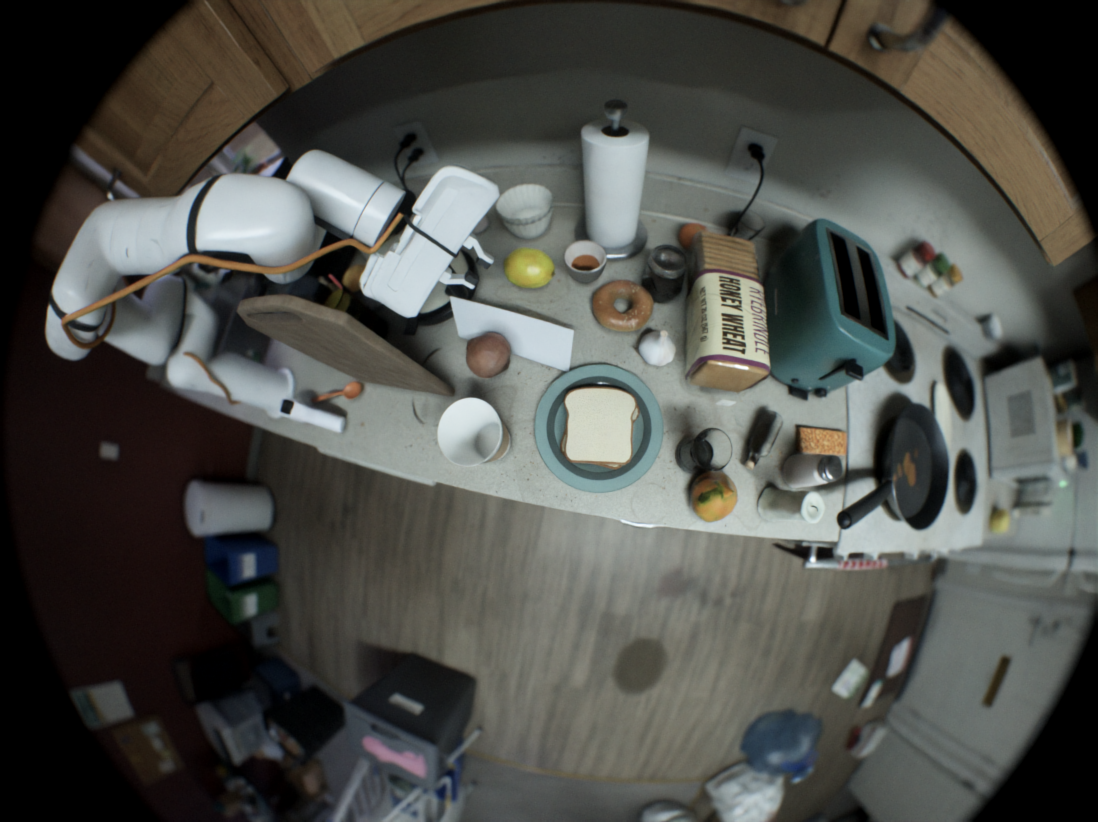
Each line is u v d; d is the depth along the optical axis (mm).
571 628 1268
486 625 1301
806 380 421
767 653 1134
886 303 290
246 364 440
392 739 685
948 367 420
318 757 1146
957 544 349
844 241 315
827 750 882
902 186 238
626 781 1044
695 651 1187
